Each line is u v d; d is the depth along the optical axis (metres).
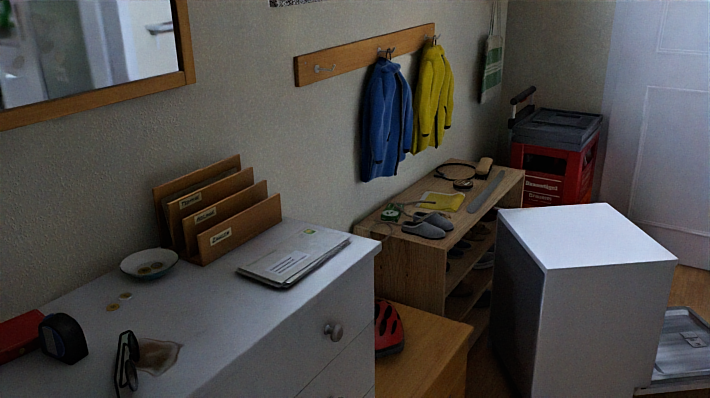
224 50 1.351
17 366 0.909
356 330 1.280
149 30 1.154
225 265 1.191
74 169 1.087
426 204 2.123
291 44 1.552
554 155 2.584
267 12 1.450
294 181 1.676
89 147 1.105
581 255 1.752
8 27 0.930
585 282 1.716
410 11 2.074
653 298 1.768
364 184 2.025
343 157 1.876
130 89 1.131
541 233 1.889
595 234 1.877
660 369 1.978
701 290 2.662
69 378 0.882
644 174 2.819
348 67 1.770
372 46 1.865
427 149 2.419
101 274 1.180
